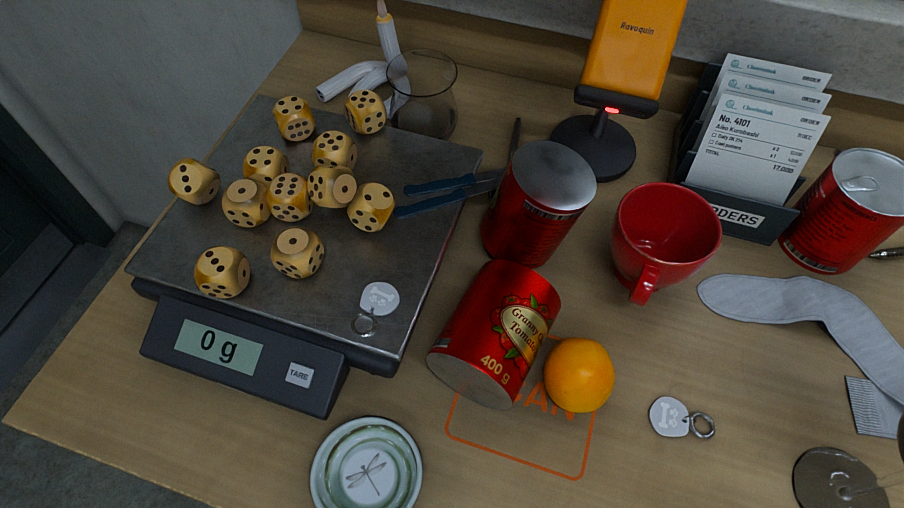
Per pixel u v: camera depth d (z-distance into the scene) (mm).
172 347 530
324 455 484
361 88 735
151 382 538
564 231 551
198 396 531
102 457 500
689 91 714
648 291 507
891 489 490
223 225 582
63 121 1360
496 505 481
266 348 519
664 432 511
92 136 1374
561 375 486
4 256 1477
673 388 539
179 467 496
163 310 538
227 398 530
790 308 579
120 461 498
